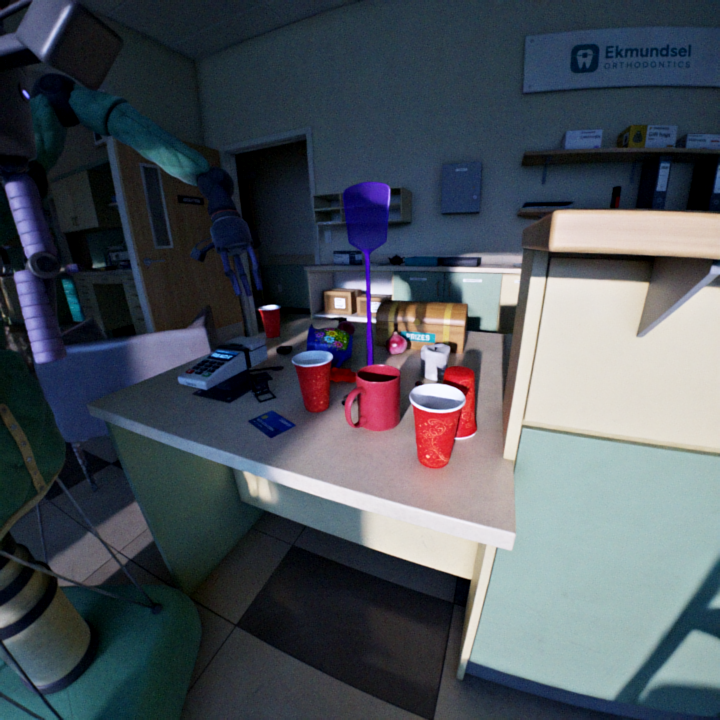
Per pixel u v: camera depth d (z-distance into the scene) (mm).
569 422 404
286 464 457
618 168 1943
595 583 471
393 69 2231
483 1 1874
